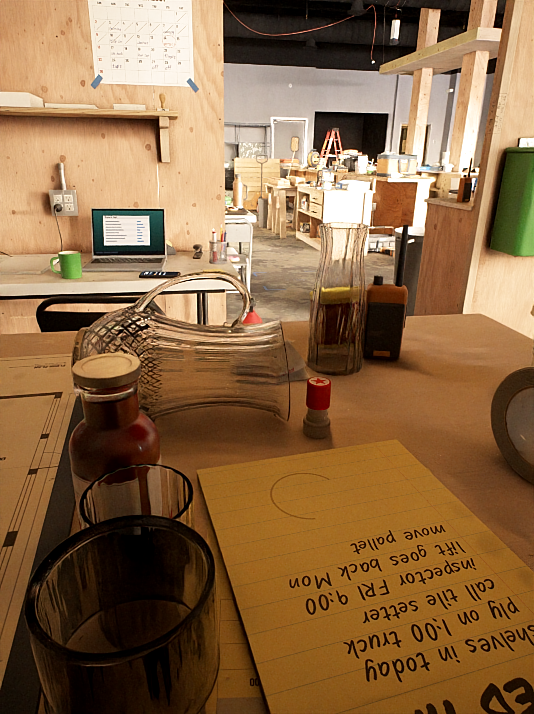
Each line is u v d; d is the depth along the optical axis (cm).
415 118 983.8
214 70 229.0
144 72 224.2
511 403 49.6
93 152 232.2
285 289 484.7
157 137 234.7
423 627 32.6
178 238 253.0
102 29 215.6
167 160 235.4
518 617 33.5
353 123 1595.8
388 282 518.0
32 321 254.9
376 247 667.5
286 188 766.7
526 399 50.3
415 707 27.9
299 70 1324.3
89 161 233.2
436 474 49.7
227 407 62.2
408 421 59.6
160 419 59.2
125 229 227.7
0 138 223.5
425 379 70.9
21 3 207.5
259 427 57.8
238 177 442.1
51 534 40.4
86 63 219.1
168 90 228.5
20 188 232.1
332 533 40.6
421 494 45.5
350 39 1133.3
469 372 73.3
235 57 1286.6
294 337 86.3
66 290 191.9
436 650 31.1
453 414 61.3
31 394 63.8
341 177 731.6
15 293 189.0
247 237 359.6
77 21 213.1
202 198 248.2
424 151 1583.0
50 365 72.6
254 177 1212.5
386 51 1362.2
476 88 807.8
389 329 75.1
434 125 1456.7
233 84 1308.1
